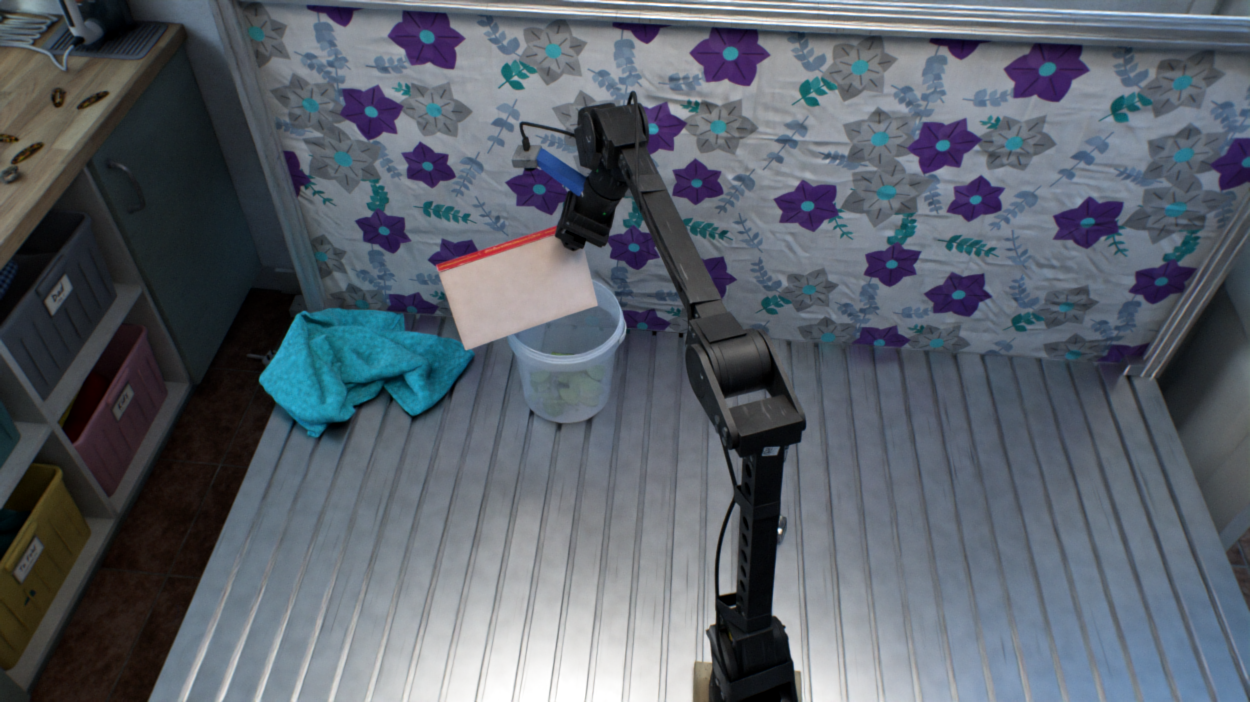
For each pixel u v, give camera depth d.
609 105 1.332
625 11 1.305
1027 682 1.342
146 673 2.151
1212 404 1.880
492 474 1.571
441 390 1.671
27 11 2.347
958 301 1.669
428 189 1.594
